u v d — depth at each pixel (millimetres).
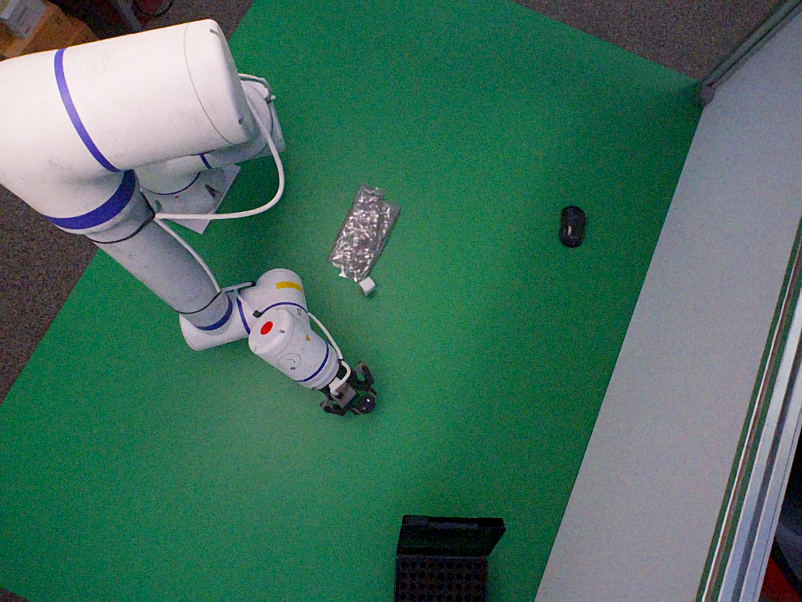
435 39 1405
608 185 1341
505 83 1388
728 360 825
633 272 1292
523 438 1185
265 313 942
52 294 2058
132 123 461
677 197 1316
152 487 1114
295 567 1097
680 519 771
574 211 1288
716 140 1237
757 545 604
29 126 443
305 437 1156
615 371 1220
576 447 1189
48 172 477
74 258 2095
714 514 708
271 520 1114
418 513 1136
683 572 717
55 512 1091
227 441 1144
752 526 617
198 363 1177
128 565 1078
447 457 1166
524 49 1416
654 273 1248
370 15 1409
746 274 880
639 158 1364
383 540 1119
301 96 1342
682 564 726
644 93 1409
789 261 726
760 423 645
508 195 1317
